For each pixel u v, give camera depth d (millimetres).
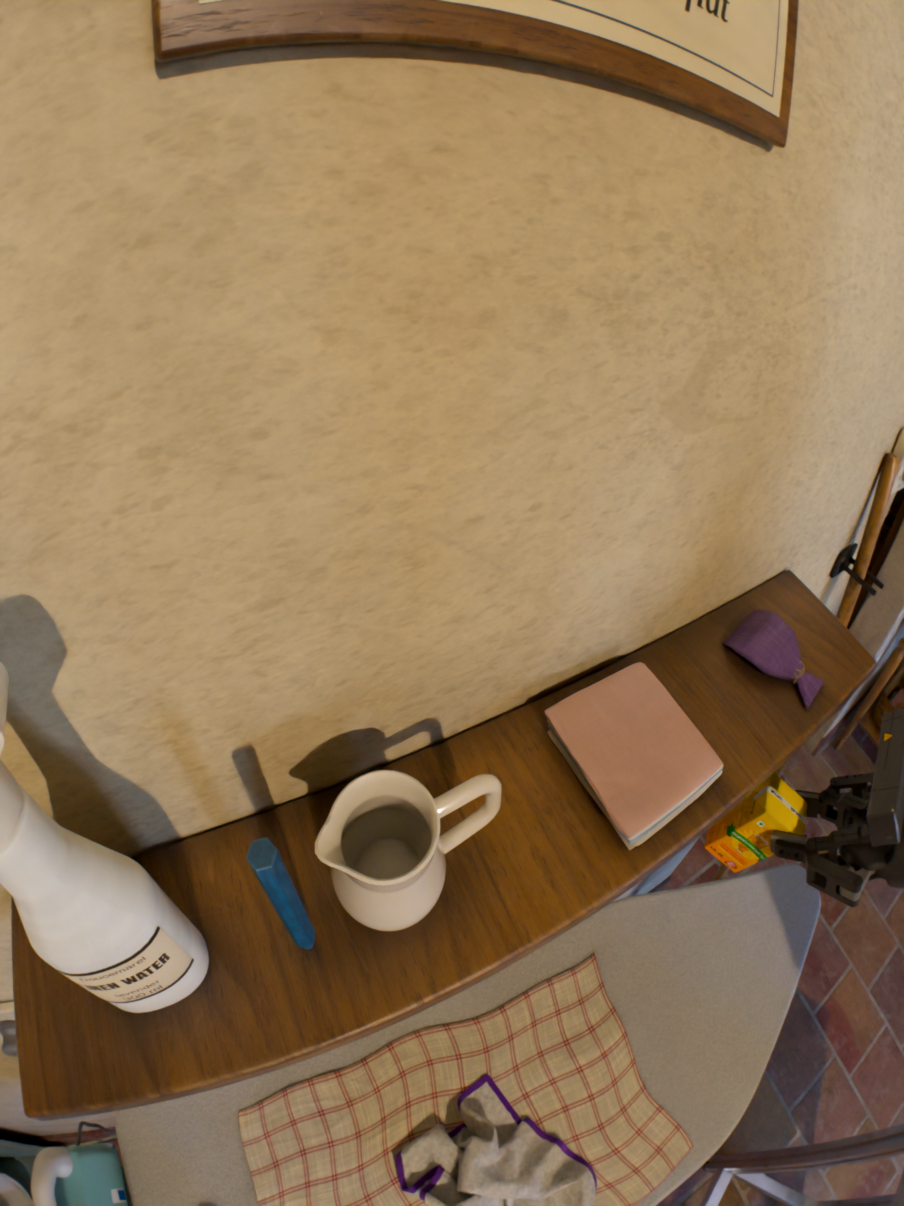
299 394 205
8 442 159
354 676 313
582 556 341
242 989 266
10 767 237
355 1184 447
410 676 335
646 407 289
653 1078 517
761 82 171
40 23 85
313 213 166
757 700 402
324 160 156
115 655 233
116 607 220
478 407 244
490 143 172
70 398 163
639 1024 570
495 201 188
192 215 148
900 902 1317
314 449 222
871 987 1147
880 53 177
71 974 193
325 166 157
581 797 353
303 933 258
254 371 192
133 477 192
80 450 175
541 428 267
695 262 242
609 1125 483
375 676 321
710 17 145
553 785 361
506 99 163
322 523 245
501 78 157
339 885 272
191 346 175
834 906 1375
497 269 207
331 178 161
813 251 269
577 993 607
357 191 167
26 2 77
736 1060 511
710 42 153
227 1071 232
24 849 152
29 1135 825
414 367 219
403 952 286
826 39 168
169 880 308
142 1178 416
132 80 112
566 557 335
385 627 301
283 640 274
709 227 231
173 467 198
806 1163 570
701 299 258
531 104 167
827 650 438
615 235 216
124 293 153
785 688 409
